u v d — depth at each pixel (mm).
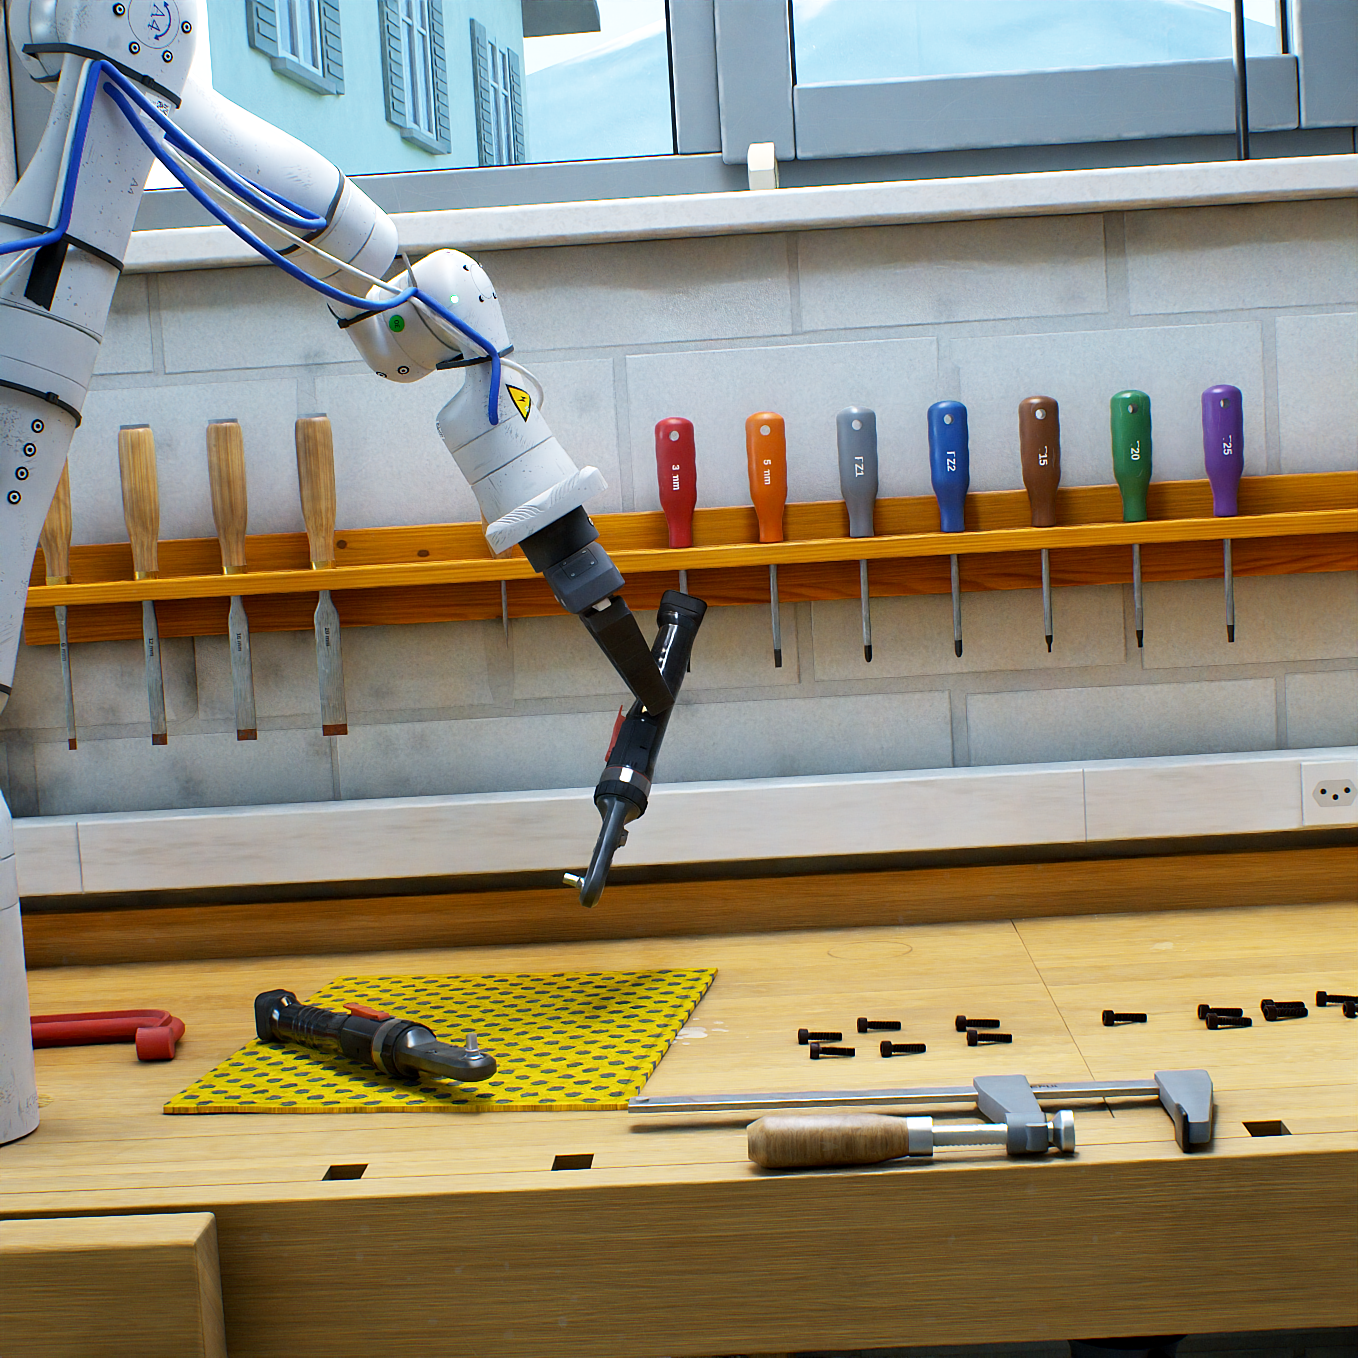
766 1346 1275
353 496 1921
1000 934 1853
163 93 1421
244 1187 1302
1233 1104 1348
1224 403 1849
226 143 1520
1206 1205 1258
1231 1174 1256
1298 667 1906
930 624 1913
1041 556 1856
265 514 1926
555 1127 1386
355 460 1919
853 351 1894
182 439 1922
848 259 1888
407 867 1898
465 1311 1279
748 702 1925
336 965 1886
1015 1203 1262
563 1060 1524
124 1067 1590
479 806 1891
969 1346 1970
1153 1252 1261
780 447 1845
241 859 1903
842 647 1918
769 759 1929
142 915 1941
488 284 1645
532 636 1927
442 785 1942
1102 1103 1367
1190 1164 1256
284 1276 1281
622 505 1915
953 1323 1269
